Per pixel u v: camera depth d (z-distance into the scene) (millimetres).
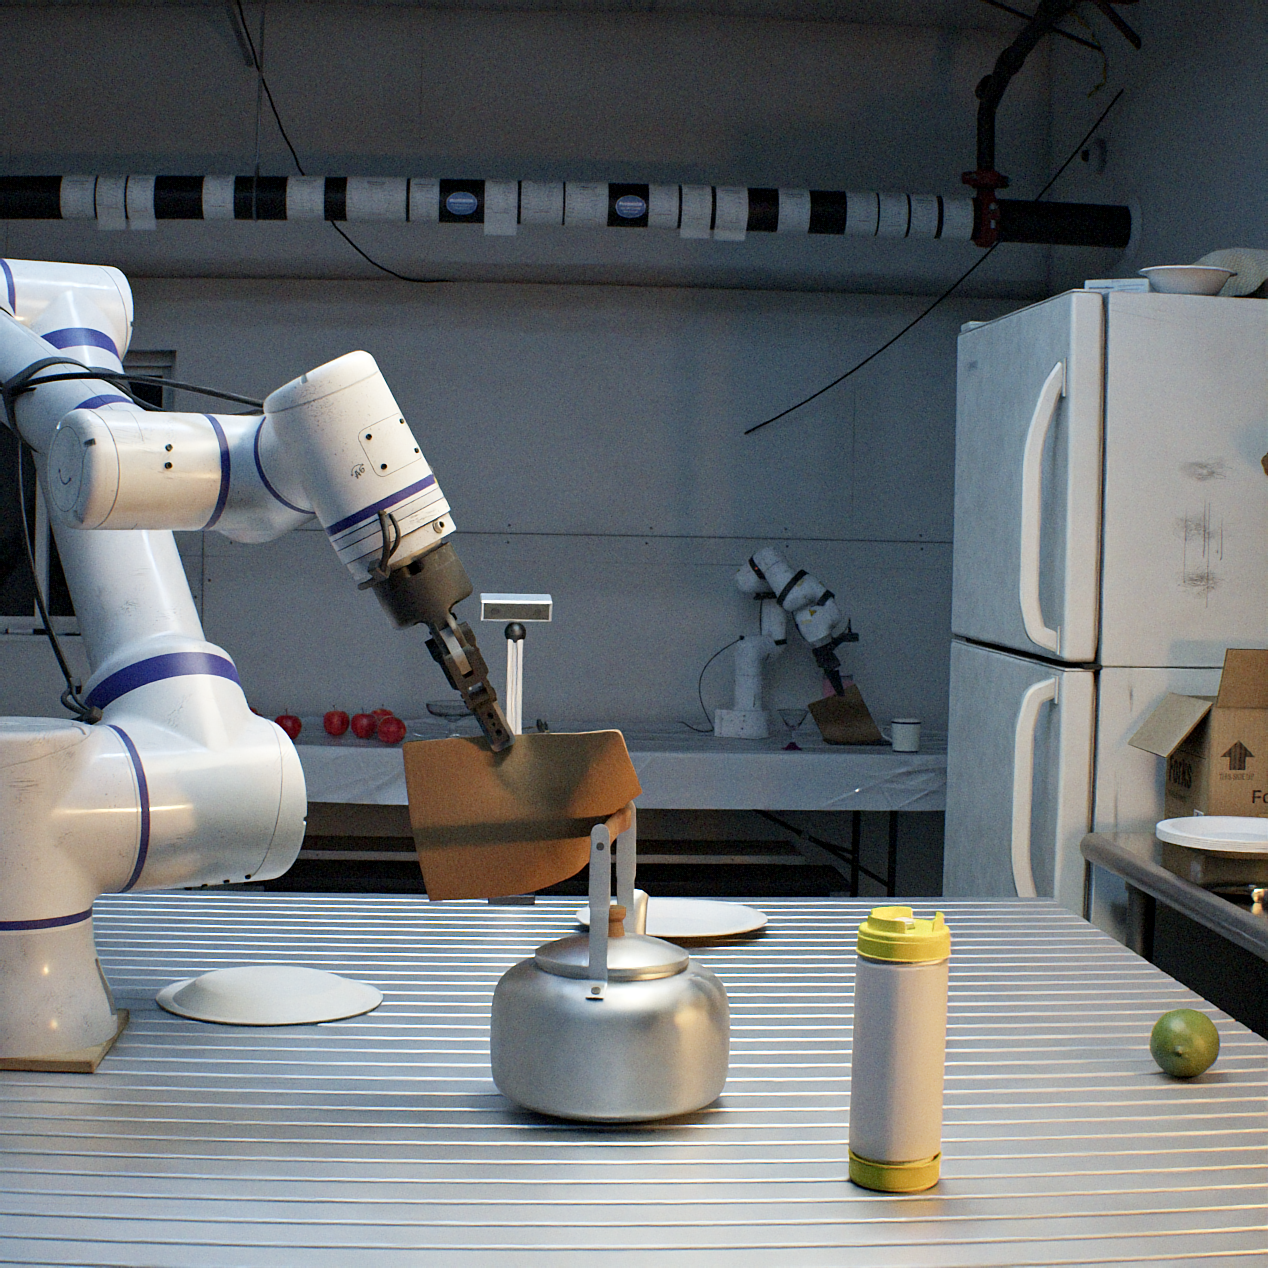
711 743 5622
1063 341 3043
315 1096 1713
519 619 2617
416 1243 1361
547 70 6012
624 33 6022
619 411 6014
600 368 6003
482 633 6022
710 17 6037
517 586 6021
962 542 3696
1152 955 2924
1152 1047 1810
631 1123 1660
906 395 6070
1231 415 3025
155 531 2040
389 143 5992
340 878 5115
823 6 5910
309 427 1645
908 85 6089
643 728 5973
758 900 2680
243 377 5932
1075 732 3035
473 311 5968
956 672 3728
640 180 6050
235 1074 1773
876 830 6137
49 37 5901
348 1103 1695
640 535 6037
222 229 5971
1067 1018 2039
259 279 5919
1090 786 3053
